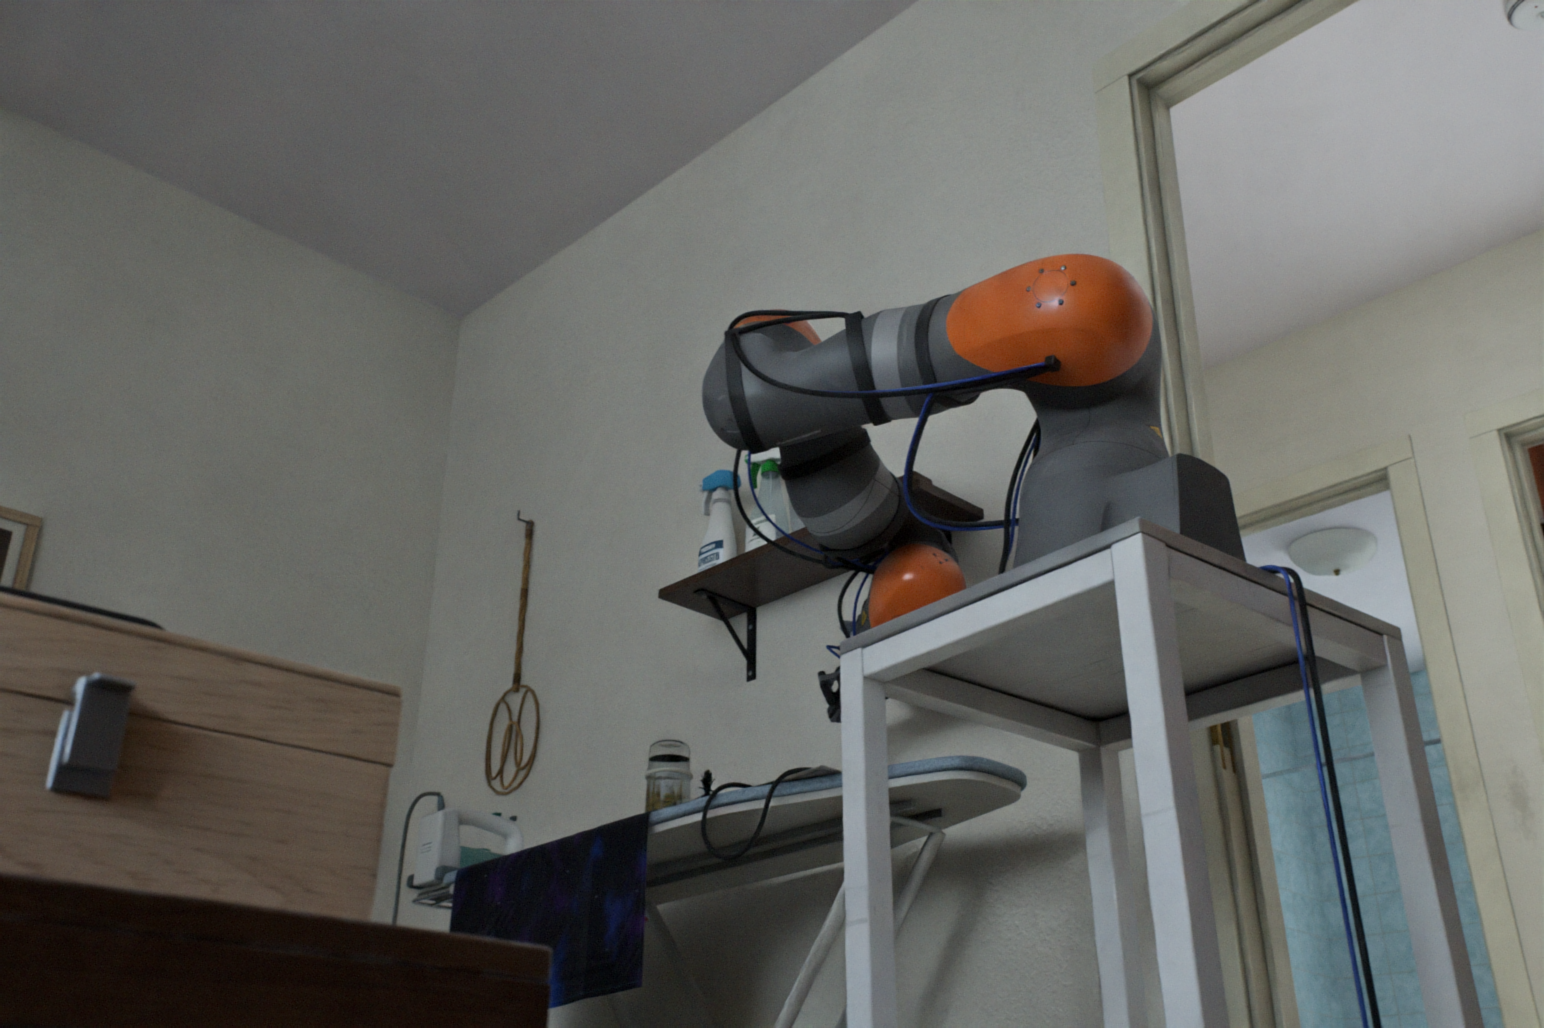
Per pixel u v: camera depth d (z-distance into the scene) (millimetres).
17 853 676
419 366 3827
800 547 2523
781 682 2656
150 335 3337
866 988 1462
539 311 3688
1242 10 2375
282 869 750
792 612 2692
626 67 3136
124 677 729
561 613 3220
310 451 3526
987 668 1666
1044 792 2185
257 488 3401
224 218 3563
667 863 2321
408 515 3662
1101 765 1801
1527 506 3507
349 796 785
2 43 3110
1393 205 3564
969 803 2026
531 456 3508
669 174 3439
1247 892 1942
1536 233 3659
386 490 3639
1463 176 3475
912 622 1552
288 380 3544
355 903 769
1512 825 3289
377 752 803
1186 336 2308
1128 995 1693
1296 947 6068
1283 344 4054
